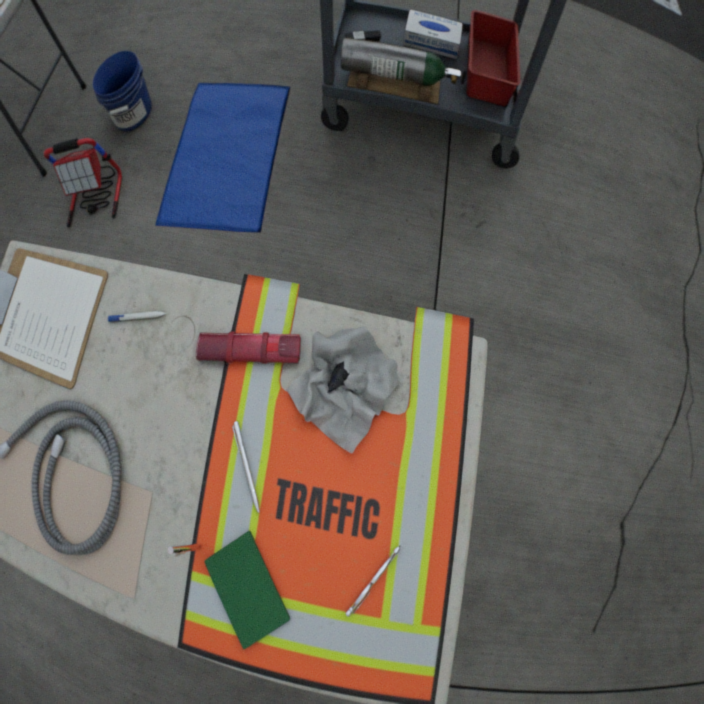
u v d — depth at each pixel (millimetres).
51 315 856
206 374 835
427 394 831
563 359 1638
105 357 838
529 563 1433
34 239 1740
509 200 1825
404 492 782
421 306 1682
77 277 881
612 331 1675
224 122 1906
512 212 1809
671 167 1935
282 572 739
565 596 1398
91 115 1936
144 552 739
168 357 842
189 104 1942
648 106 2047
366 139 1890
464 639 1363
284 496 775
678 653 1317
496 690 1321
